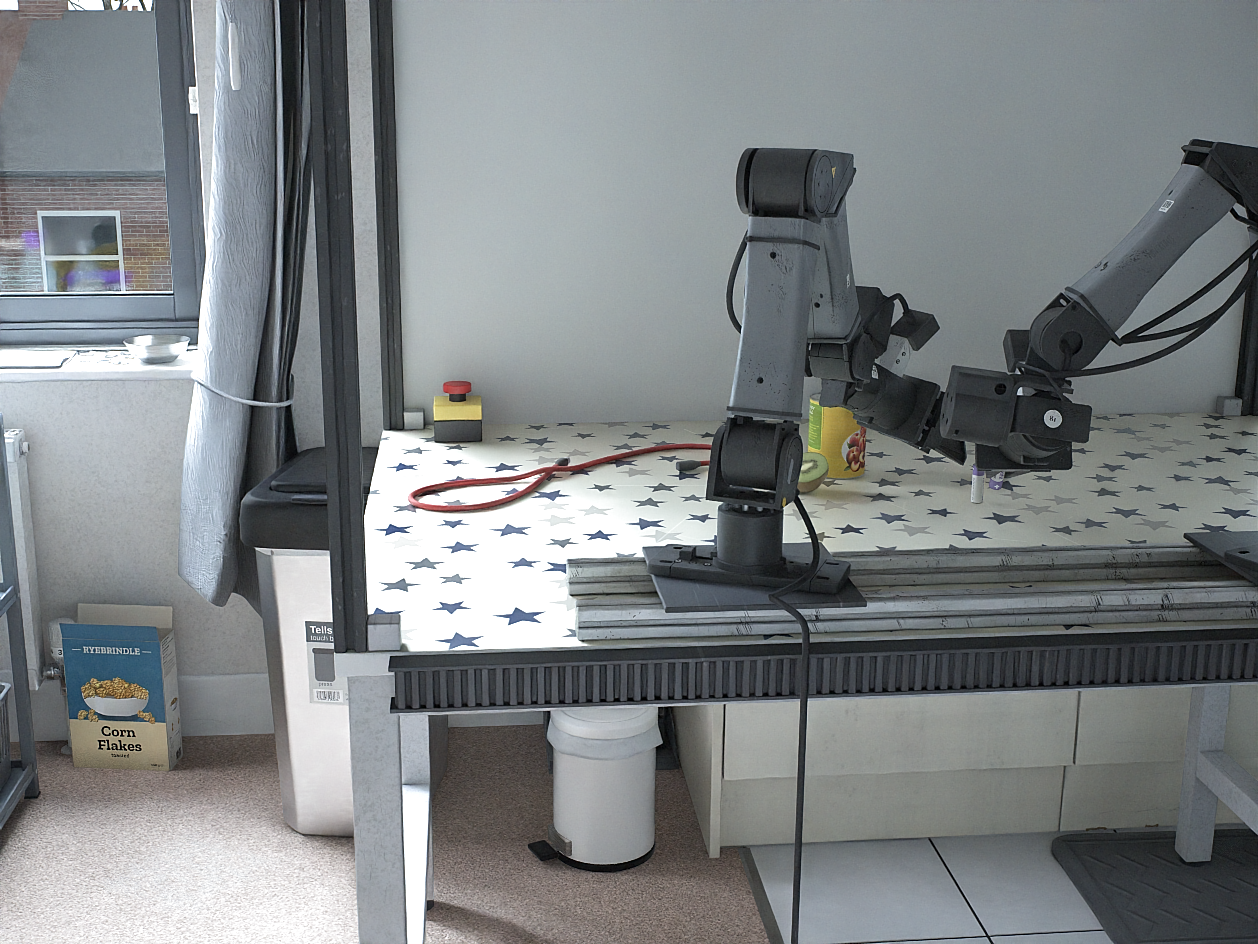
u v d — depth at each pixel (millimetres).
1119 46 2266
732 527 1472
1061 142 2293
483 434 2240
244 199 2709
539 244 2247
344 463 1353
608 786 2521
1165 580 1610
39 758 2967
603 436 2233
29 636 2908
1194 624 1480
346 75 1274
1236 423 2352
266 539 2500
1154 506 1890
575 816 2549
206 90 2785
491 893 2493
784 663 1406
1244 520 1832
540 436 2230
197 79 2779
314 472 2623
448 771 2929
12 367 2862
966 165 2286
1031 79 2264
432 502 1882
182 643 3040
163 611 2920
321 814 2659
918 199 2291
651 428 2286
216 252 2751
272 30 2638
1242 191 1440
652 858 2609
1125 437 2254
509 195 2224
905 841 2674
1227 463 2105
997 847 2654
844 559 1573
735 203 2263
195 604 3023
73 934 2361
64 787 2847
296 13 2732
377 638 1391
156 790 2840
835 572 1480
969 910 2453
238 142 2696
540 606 1517
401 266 2233
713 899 2480
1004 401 1517
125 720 2898
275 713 2645
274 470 2780
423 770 2375
